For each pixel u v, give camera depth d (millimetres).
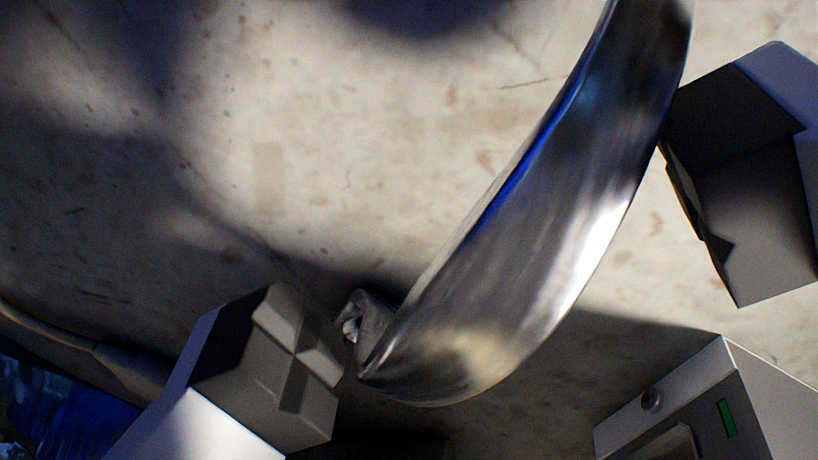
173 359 137
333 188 99
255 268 114
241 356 62
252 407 66
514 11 77
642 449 104
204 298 122
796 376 108
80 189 109
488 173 92
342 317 112
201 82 91
